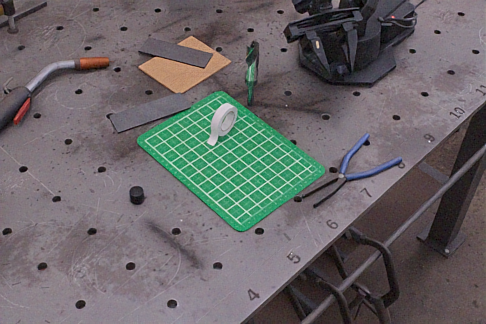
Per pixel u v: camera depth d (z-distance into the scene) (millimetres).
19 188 1237
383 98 1429
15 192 1231
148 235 1177
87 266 1132
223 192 1243
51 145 1310
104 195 1233
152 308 1083
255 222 1200
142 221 1197
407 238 2265
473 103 1427
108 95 1409
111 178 1260
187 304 1090
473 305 2104
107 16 1587
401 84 1460
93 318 1069
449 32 1587
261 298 1102
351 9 1319
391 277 1267
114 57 1490
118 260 1141
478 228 2302
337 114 1392
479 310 2093
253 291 1110
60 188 1240
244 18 1598
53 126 1344
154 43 1514
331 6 1295
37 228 1180
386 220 1999
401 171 1294
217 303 1111
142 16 1591
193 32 1557
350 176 1268
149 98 1406
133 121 1354
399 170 1296
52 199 1228
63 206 1213
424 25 1602
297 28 1290
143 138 1327
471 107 1419
